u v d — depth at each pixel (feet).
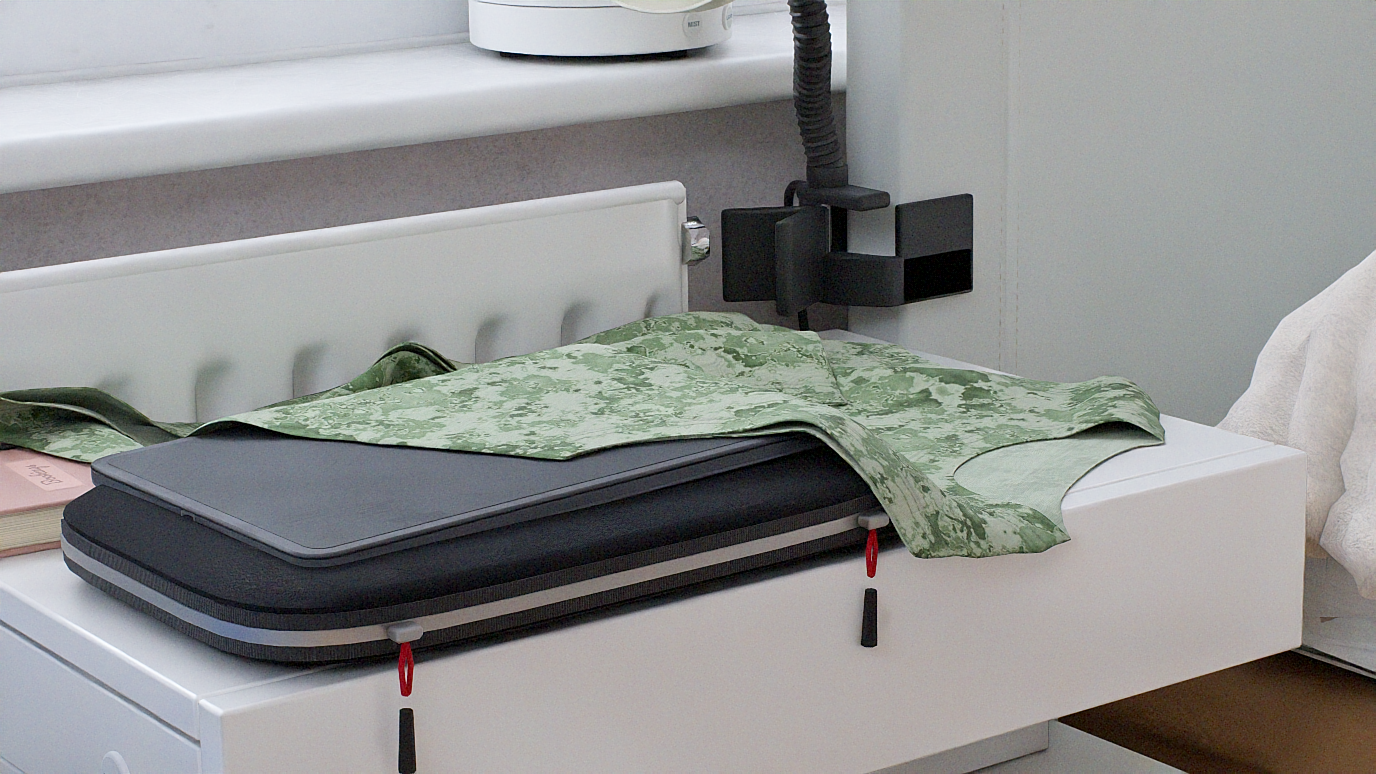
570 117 4.662
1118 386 4.281
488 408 3.762
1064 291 5.090
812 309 5.200
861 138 4.898
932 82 4.828
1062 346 5.111
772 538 3.450
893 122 4.827
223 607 3.168
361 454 3.603
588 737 3.368
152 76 4.762
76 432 3.942
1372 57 5.454
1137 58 5.093
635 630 3.380
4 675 3.577
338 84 4.627
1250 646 4.026
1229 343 5.357
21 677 3.531
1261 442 4.076
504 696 3.286
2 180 4.108
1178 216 5.219
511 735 3.302
